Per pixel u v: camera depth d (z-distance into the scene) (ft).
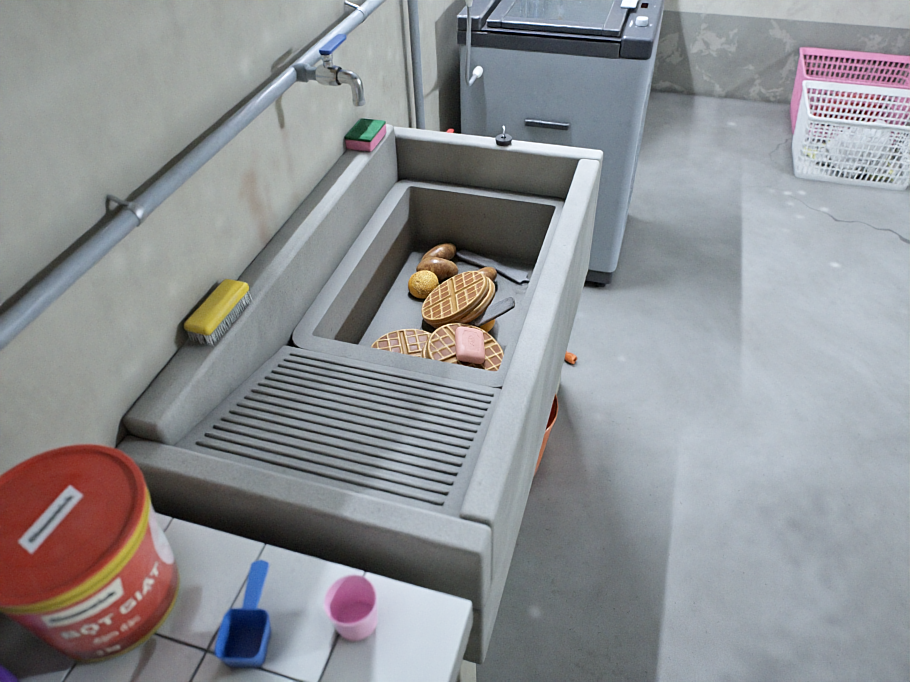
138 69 3.063
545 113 6.950
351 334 5.138
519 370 3.650
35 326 2.778
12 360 2.700
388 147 5.510
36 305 2.588
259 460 3.381
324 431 3.590
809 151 9.666
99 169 2.953
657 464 6.432
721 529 5.920
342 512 3.051
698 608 5.422
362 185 5.147
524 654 5.207
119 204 3.105
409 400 3.894
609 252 7.848
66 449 2.646
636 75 6.431
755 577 5.593
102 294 3.106
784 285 8.258
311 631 2.733
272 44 4.054
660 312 7.972
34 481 2.552
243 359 3.954
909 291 8.111
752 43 11.278
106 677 2.624
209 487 3.198
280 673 2.620
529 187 5.582
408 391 3.968
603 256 7.909
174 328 3.657
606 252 7.860
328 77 4.052
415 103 6.352
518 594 5.554
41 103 2.612
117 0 2.873
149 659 2.670
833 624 5.292
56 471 2.583
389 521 3.011
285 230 4.493
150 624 2.687
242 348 3.922
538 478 6.360
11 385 2.717
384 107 5.870
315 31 4.510
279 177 4.414
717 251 8.786
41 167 2.666
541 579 5.641
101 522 2.415
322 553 3.314
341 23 4.619
